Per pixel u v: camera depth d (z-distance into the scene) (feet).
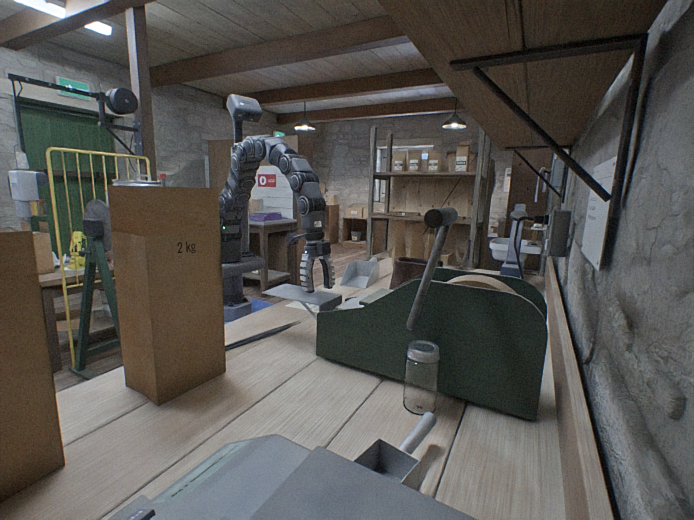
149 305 1.707
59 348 7.529
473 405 1.892
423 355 1.731
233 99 3.612
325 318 2.271
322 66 14.439
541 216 3.306
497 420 1.772
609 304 1.434
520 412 1.761
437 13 1.124
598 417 1.373
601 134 2.175
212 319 2.026
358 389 2.016
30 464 1.308
